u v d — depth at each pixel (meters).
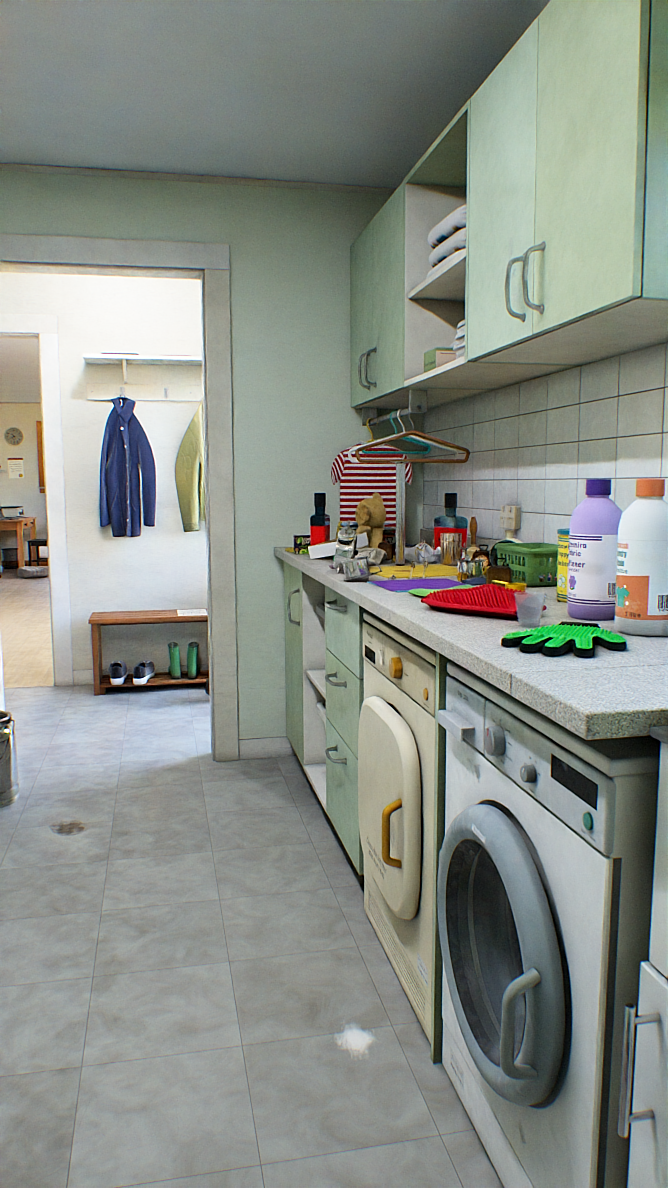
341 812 2.559
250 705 3.654
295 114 2.773
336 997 1.956
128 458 4.887
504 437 2.802
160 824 2.966
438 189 2.722
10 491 12.386
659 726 0.994
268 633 3.630
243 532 3.553
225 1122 1.566
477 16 2.183
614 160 1.479
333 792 2.673
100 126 2.853
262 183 3.382
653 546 1.426
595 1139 1.085
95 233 3.284
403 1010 1.905
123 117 2.784
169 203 3.325
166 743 3.901
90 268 3.301
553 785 1.163
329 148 3.060
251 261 3.418
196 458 4.932
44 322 4.747
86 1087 1.658
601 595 1.614
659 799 0.982
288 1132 1.541
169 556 5.075
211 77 2.513
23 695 4.800
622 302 1.499
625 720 0.984
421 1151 1.494
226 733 3.630
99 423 4.896
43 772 3.507
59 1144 1.510
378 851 1.999
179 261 3.344
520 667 1.214
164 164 3.203
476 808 1.383
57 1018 1.876
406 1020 1.869
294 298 3.472
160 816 3.038
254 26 2.229
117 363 4.848
